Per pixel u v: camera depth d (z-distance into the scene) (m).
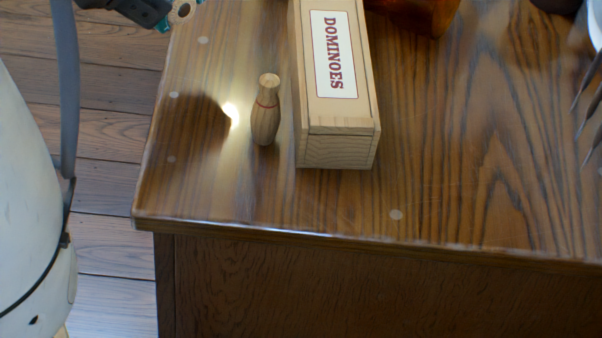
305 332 0.869
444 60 0.856
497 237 0.722
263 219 0.711
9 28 1.975
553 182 0.767
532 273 0.761
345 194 0.736
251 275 0.793
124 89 1.888
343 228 0.713
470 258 0.723
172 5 0.721
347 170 0.753
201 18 0.862
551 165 0.780
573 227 0.737
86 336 1.504
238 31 0.854
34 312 0.443
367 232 0.713
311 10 0.808
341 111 0.729
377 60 0.847
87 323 1.521
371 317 0.838
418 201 0.739
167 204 0.712
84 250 1.616
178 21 0.735
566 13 0.916
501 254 0.716
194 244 0.759
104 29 2.003
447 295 0.798
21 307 0.425
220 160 0.747
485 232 0.724
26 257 0.398
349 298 0.813
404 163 0.765
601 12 0.897
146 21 0.698
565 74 0.859
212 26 0.856
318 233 0.711
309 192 0.734
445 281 0.780
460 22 0.895
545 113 0.821
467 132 0.796
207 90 0.799
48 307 0.457
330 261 0.766
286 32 0.860
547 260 0.718
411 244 0.714
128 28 2.013
